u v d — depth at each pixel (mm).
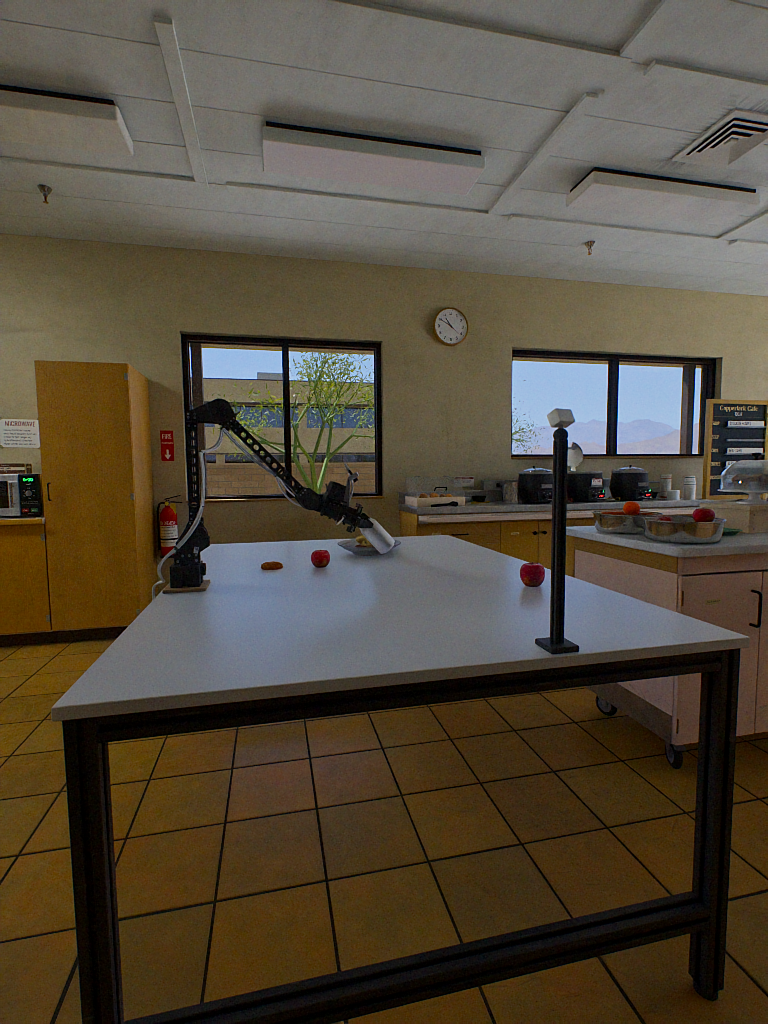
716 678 1015
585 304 4660
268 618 1169
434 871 1426
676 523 1788
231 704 795
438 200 3235
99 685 804
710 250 4019
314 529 4268
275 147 2543
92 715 742
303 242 3798
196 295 3922
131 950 1197
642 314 4800
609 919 1028
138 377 3595
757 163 2883
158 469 3960
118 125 2372
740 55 2130
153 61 2126
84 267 3737
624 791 1770
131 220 3442
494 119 2498
